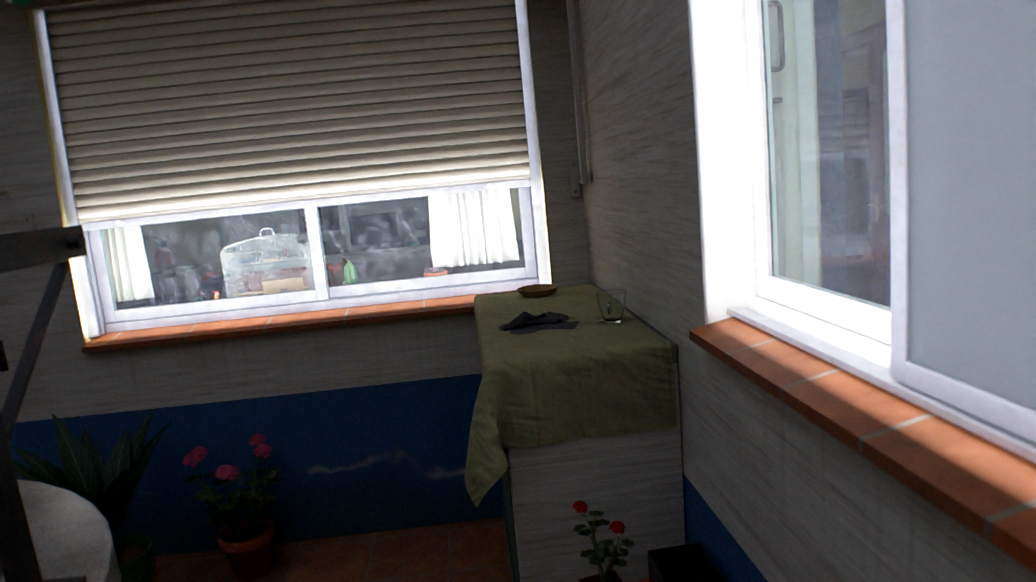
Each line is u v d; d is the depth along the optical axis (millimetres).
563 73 2469
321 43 2423
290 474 2612
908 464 685
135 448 2327
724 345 1202
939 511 682
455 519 2703
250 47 2400
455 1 2443
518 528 1581
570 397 1537
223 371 2525
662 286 1626
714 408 1347
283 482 2614
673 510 1611
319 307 2611
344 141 2486
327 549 2577
